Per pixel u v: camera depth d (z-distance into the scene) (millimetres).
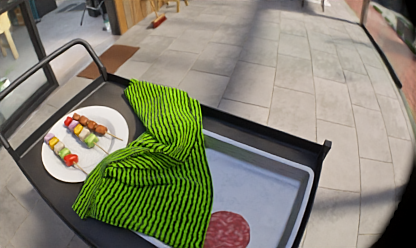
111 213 376
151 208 402
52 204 431
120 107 676
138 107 640
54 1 5085
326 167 1182
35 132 582
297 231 334
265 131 525
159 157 476
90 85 735
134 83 702
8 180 1320
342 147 1262
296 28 2745
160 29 2982
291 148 493
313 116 1534
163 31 2919
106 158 463
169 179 440
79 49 2847
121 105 682
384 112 1392
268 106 1683
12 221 1049
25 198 1208
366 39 2478
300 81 1870
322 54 2196
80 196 430
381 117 1361
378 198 866
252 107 1697
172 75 2125
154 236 341
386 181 926
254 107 1695
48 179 488
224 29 2805
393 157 1037
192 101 608
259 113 1640
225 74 2056
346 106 1548
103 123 620
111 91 742
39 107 1975
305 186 378
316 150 460
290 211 370
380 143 1176
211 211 391
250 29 2762
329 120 1473
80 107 695
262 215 379
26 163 528
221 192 435
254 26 2830
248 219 378
